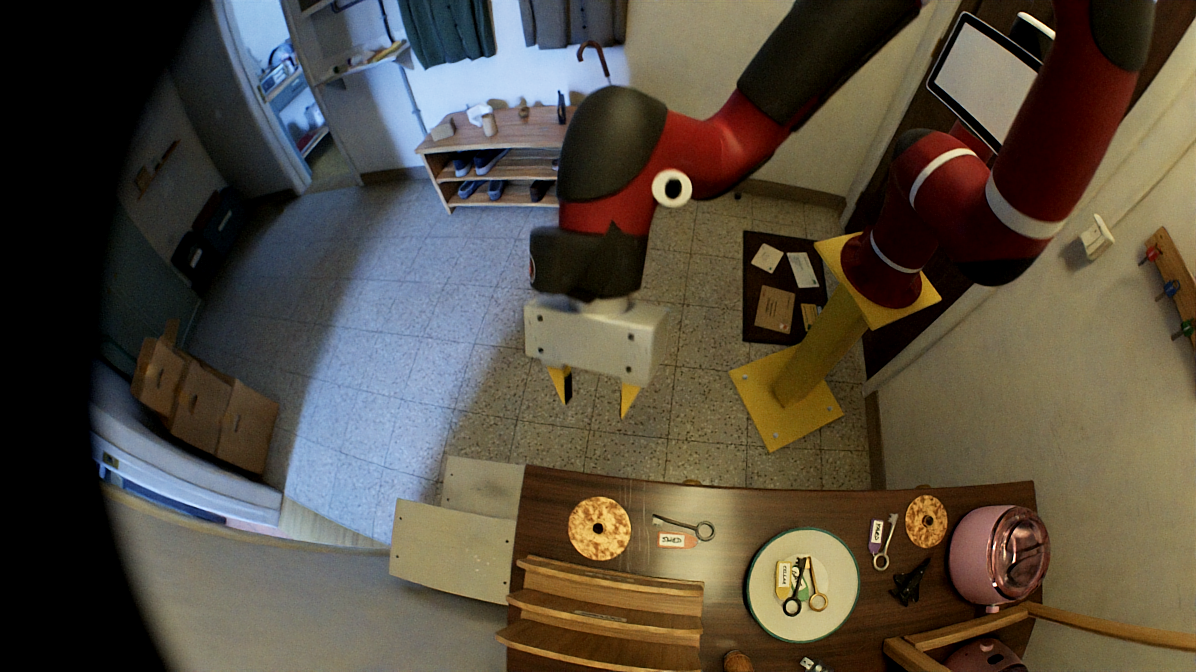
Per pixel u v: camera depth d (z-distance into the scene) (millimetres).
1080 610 453
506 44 1169
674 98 1536
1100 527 476
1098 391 543
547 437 1303
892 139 1483
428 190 1732
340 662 203
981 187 412
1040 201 289
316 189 1606
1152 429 406
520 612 404
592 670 388
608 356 335
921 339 1209
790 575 479
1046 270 700
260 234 1343
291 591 274
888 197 639
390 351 1297
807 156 1820
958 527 541
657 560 477
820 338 1079
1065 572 525
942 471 1030
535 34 1126
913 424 1227
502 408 1313
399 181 1737
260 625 136
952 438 1009
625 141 252
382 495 1043
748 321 1665
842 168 1870
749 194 2052
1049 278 691
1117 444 480
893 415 1368
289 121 1402
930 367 1166
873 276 769
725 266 1786
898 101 1406
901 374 1345
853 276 790
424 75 1182
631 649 369
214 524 211
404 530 661
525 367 1402
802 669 432
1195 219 308
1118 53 122
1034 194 288
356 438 1100
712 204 1966
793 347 1632
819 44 258
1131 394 463
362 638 294
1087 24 123
